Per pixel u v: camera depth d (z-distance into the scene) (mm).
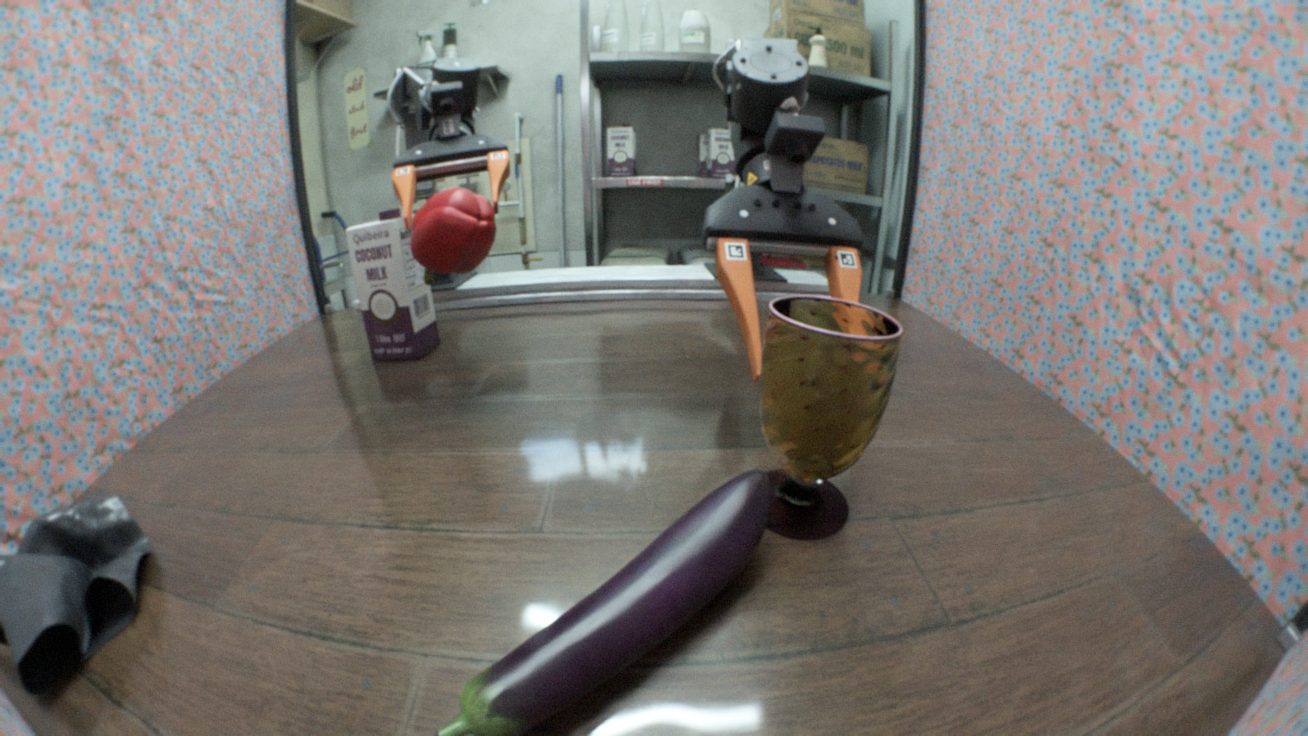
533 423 410
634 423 409
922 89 633
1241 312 165
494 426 406
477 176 1664
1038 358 500
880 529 285
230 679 161
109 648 141
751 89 256
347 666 189
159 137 315
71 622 117
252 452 364
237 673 166
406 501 311
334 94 1425
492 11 1317
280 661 181
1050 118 366
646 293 776
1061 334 448
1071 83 304
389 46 1342
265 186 601
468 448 374
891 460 355
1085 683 154
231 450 366
